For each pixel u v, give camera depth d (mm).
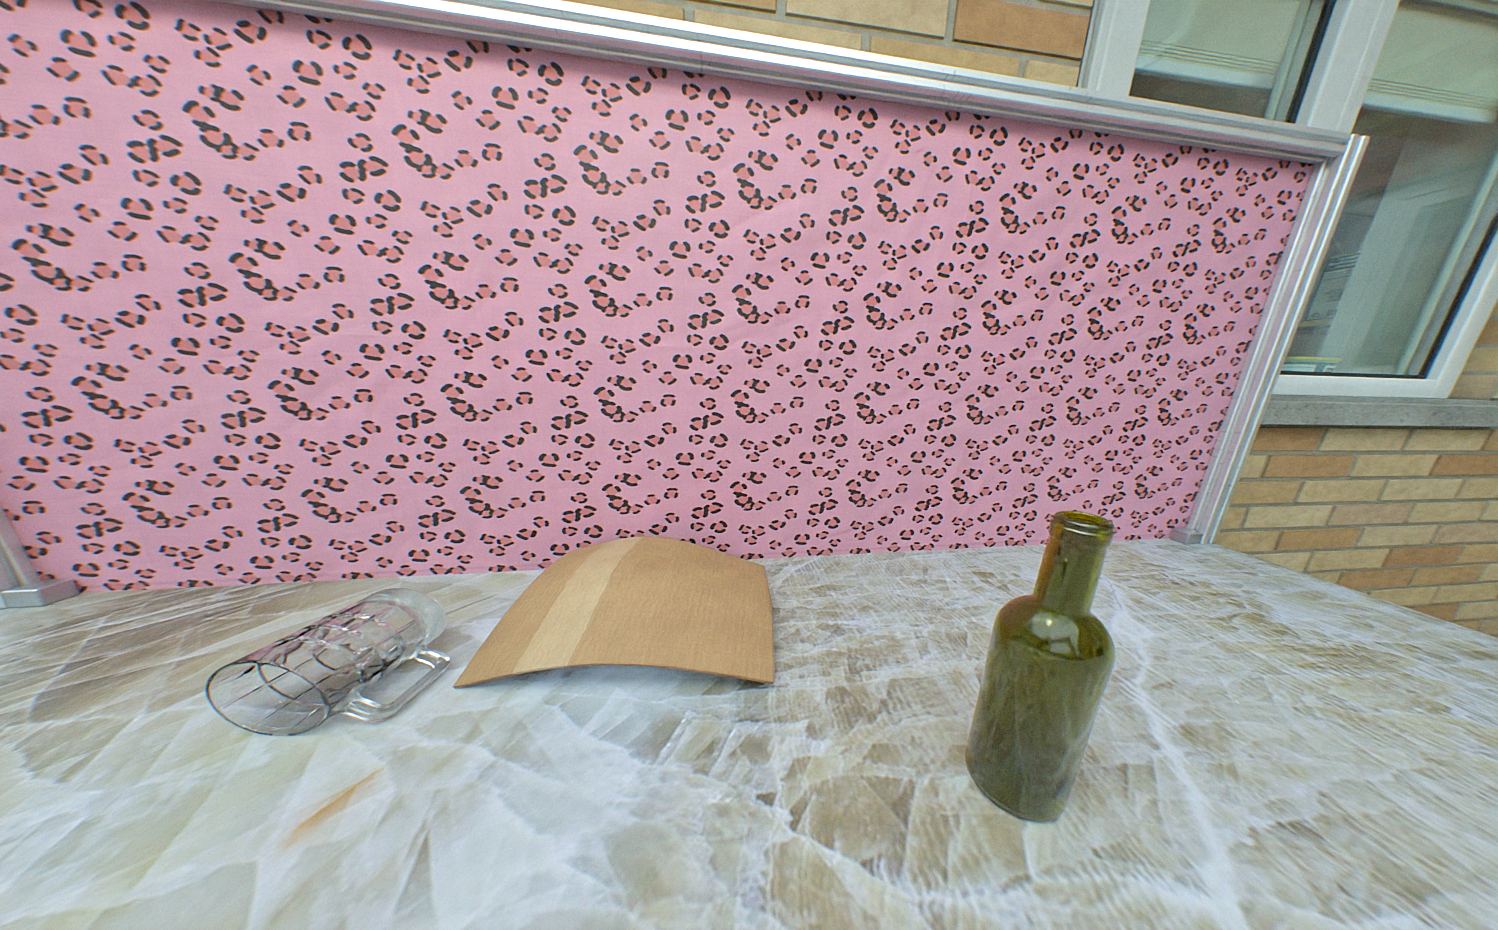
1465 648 421
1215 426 653
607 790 256
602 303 460
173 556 461
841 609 463
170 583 469
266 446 446
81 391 406
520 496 506
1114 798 259
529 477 501
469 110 394
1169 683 360
